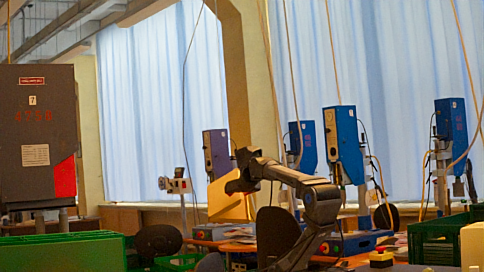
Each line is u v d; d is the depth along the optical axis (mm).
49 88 3089
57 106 3108
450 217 3575
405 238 4568
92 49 13738
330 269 2273
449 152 4171
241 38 8558
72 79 3162
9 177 2939
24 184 2981
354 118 4276
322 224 1589
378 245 3975
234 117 8770
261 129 8589
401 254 3714
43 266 2478
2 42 12563
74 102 3161
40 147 3042
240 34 8573
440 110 4256
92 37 13754
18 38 12772
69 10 8823
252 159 1824
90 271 2563
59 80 3122
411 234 3333
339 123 4194
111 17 13379
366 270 2479
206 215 10600
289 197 4991
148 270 6210
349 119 4249
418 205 6844
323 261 4217
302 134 5474
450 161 4206
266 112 8657
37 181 3020
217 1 8612
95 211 13465
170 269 5092
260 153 1892
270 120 8685
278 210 3920
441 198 4153
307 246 1606
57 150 3092
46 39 9771
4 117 2945
